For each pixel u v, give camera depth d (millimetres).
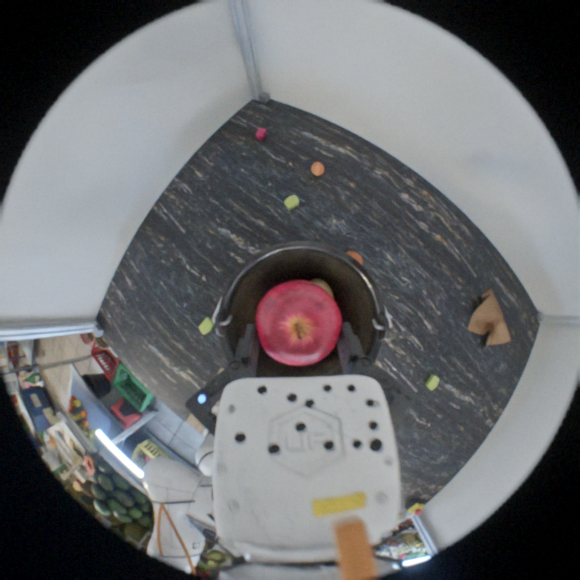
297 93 592
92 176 359
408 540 667
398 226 630
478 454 526
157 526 147
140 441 1308
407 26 142
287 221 643
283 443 85
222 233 648
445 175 550
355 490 62
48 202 256
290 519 52
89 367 1429
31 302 300
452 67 189
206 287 640
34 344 1498
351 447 81
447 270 615
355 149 652
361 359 149
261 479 69
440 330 604
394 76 333
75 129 209
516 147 238
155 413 1324
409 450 578
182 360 629
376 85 399
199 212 656
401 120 474
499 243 576
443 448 568
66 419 603
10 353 1362
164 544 121
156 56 230
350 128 645
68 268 428
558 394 264
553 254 334
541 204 281
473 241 616
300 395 109
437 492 543
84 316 581
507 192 383
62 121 153
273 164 658
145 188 582
